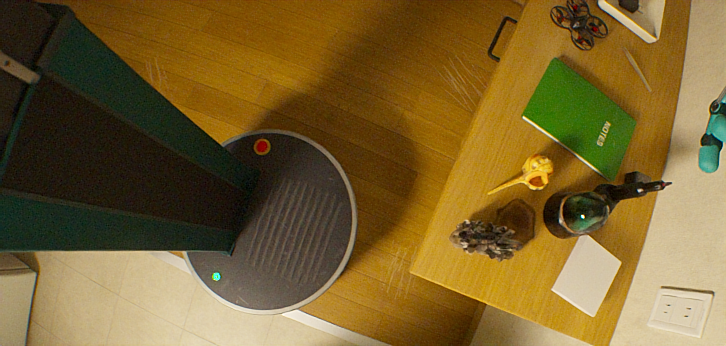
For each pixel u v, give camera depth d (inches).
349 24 48.55
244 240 37.56
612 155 25.32
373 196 50.42
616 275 26.14
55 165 9.60
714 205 21.08
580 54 25.12
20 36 5.50
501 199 23.81
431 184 52.28
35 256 37.15
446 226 23.00
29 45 6.07
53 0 33.85
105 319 41.07
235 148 36.90
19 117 6.86
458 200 23.14
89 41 8.74
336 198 39.86
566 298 24.15
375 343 50.90
